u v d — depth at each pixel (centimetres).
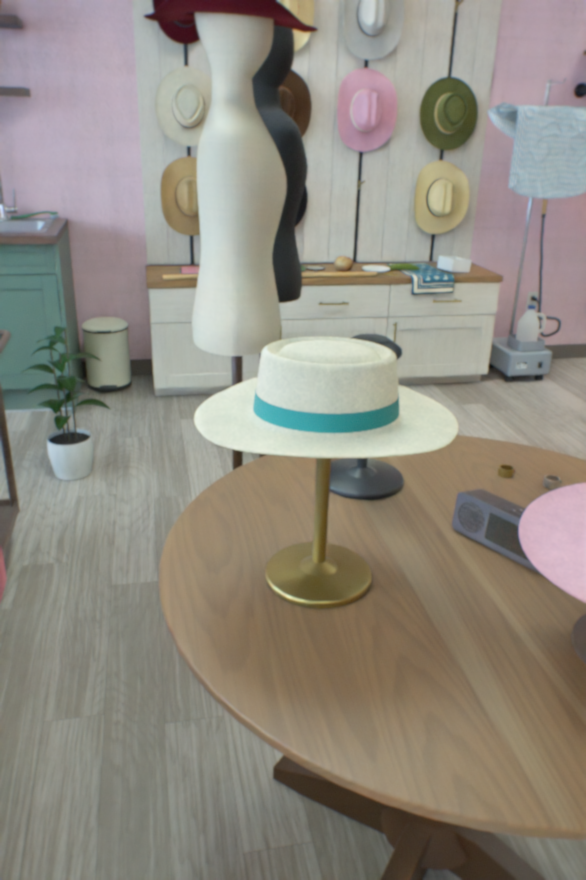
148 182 388.6
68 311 368.4
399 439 96.2
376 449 92.8
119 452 333.0
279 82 226.7
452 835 141.7
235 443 93.5
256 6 157.5
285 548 119.9
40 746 177.2
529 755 83.2
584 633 101.3
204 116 376.9
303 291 385.3
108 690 195.0
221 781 169.1
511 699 91.3
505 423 376.4
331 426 95.2
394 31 376.8
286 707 89.1
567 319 473.3
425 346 412.9
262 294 186.5
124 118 375.9
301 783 164.4
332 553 117.9
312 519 131.3
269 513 132.9
